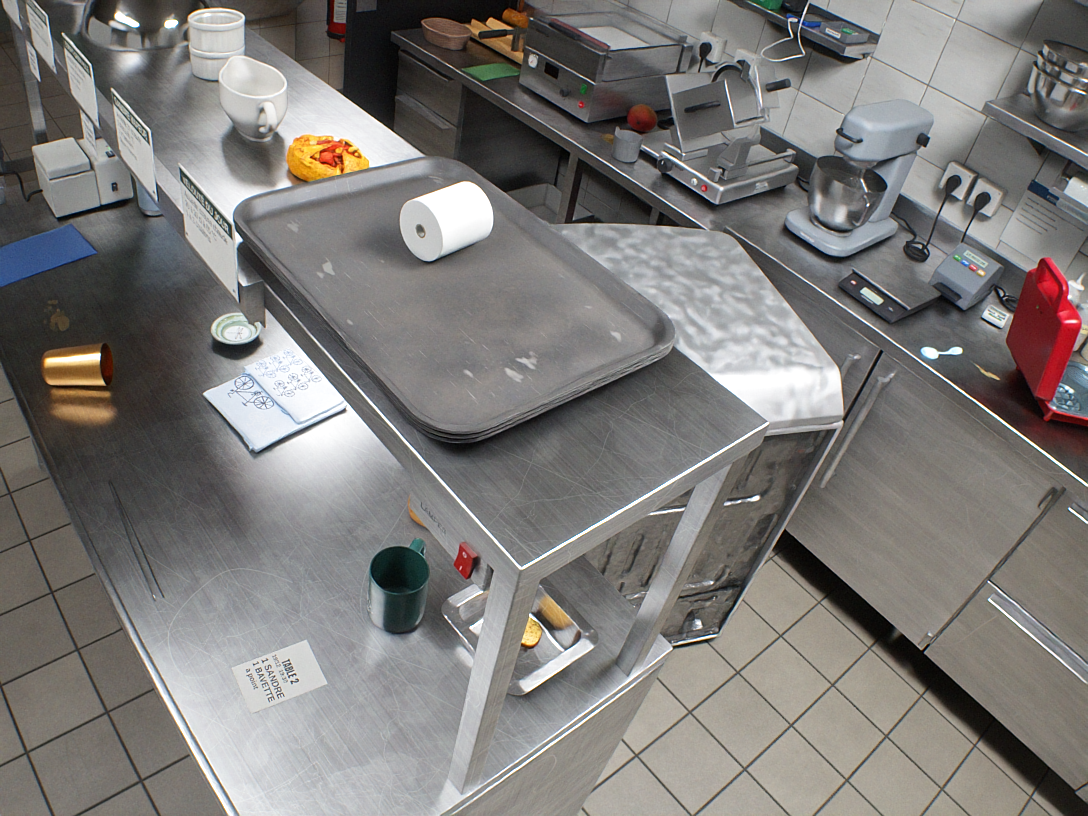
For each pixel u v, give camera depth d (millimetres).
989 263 2101
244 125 1088
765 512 1885
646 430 805
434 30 2969
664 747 2052
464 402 772
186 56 1317
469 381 794
